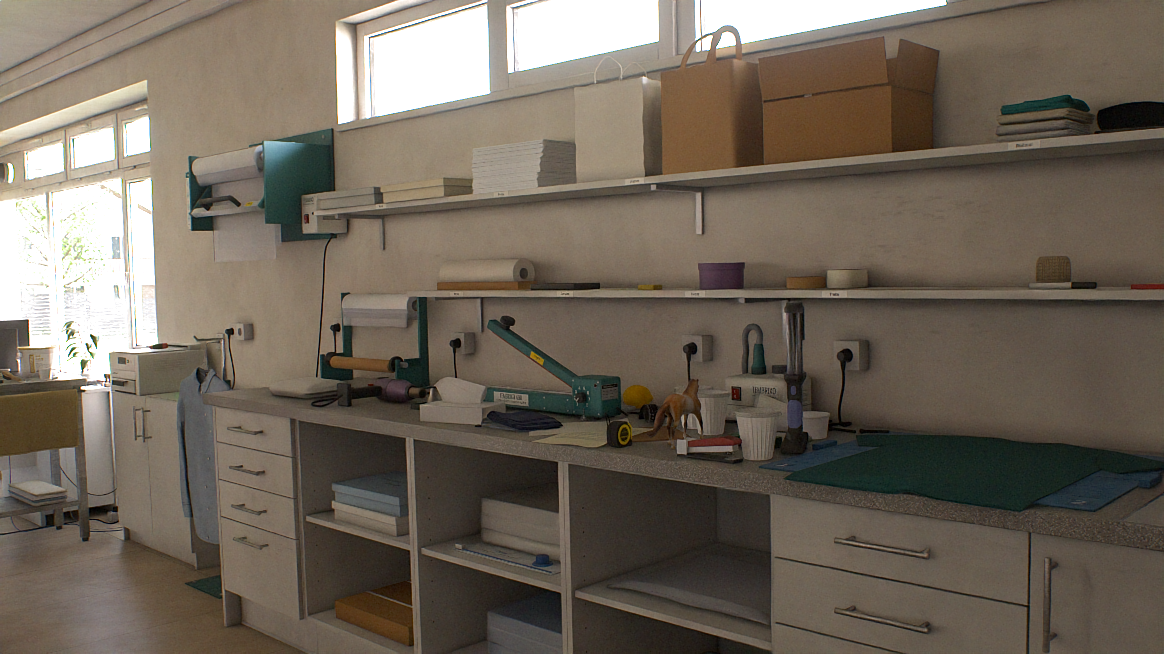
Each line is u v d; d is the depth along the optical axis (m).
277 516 3.681
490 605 3.368
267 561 3.752
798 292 2.639
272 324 4.937
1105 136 2.108
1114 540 1.714
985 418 2.587
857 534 2.096
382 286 4.306
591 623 2.762
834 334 2.870
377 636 3.404
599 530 2.775
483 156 3.445
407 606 3.507
